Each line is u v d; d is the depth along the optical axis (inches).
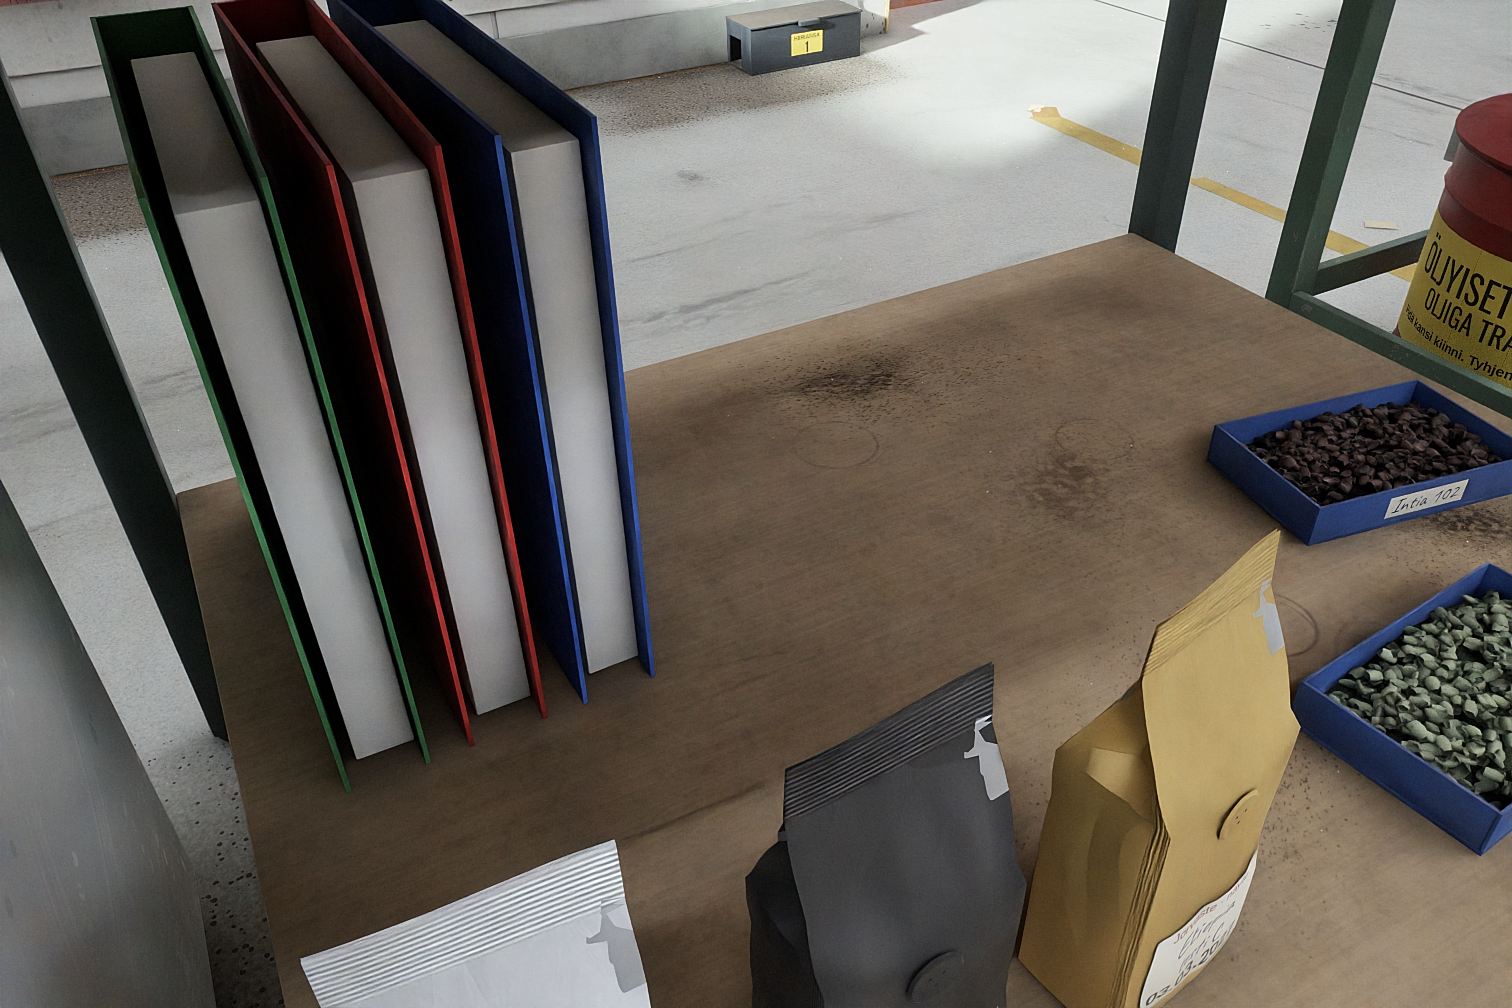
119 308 61.00
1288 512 29.77
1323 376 35.98
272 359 18.86
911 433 33.97
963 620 27.46
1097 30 98.85
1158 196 43.32
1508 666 24.67
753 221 68.40
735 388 36.26
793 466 32.75
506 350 21.78
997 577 28.69
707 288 61.44
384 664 23.06
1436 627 25.76
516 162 19.06
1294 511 29.56
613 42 89.11
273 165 24.17
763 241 66.09
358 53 21.99
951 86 87.82
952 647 26.74
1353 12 39.74
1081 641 26.80
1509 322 39.98
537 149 19.12
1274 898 21.31
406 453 22.29
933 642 26.88
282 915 21.51
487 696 24.78
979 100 85.03
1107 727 16.40
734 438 33.98
